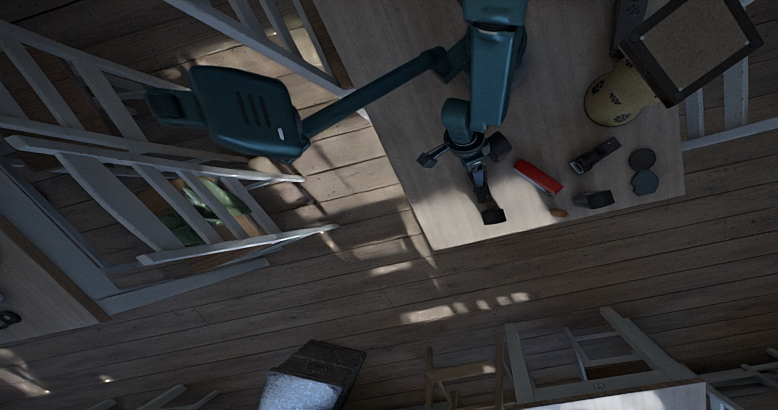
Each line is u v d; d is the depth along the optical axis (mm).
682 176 680
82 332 1747
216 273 1251
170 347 1794
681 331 1746
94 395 1962
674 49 384
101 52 1172
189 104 233
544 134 642
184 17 1127
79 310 832
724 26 374
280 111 258
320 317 1703
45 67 827
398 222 1466
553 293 1637
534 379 1905
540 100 615
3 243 747
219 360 1839
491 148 532
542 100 615
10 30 708
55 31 1144
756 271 1580
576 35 569
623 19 529
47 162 933
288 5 1111
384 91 424
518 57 504
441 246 752
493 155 579
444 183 686
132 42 1159
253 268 1442
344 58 584
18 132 897
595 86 583
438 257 1544
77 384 1921
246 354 1817
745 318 1708
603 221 1464
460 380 1908
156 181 726
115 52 1172
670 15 370
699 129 772
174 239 690
